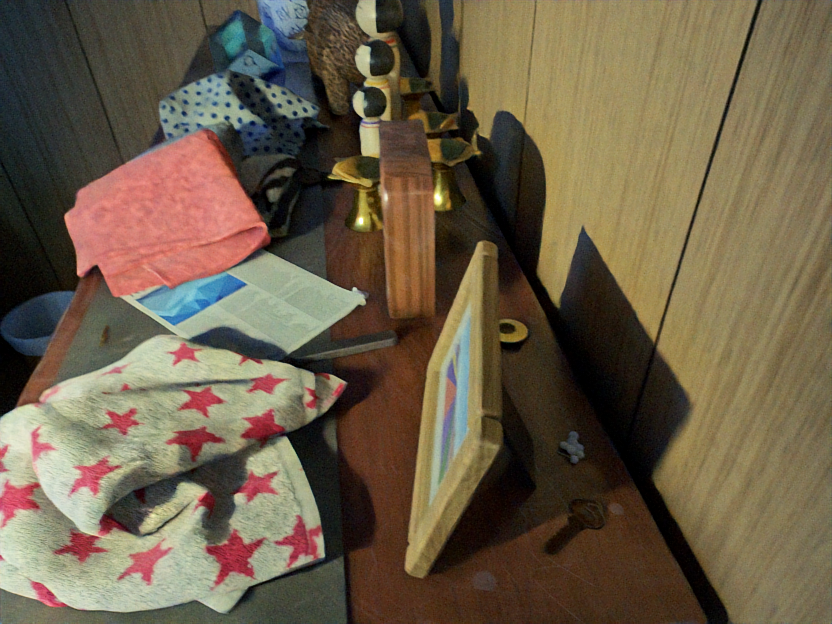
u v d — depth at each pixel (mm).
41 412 394
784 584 311
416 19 1270
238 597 362
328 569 377
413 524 383
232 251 643
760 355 308
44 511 373
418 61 1305
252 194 717
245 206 642
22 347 1654
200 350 501
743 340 319
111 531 364
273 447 436
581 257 523
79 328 575
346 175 702
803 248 271
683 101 350
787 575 307
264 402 452
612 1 421
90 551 366
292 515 384
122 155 1756
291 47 1317
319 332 561
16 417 395
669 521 421
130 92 1657
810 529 288
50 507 377
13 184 1762
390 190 477
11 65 1578
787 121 273
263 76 1050
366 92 701
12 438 396
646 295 417
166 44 1599
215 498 404
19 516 365
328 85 984
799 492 292
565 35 507
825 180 256
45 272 1945
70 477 363
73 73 1609
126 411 415
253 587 370
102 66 1609
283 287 620
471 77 847
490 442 290
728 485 348
